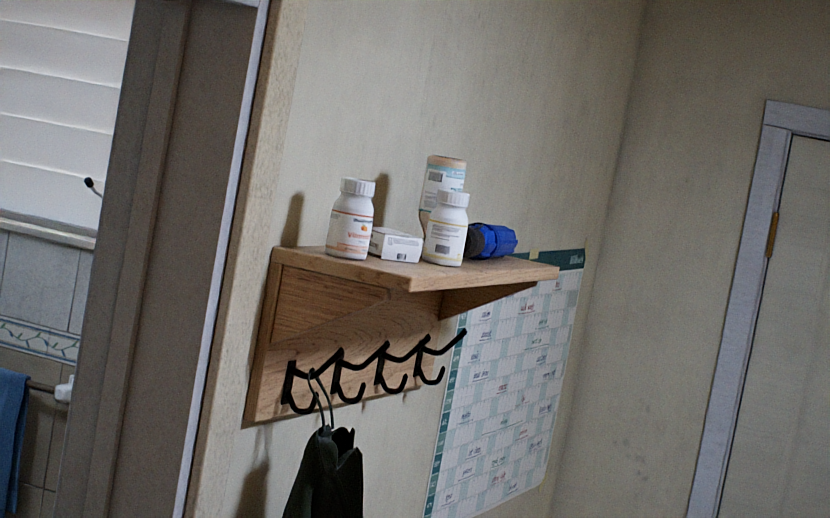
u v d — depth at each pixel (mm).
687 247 3468
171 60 2013
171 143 2028
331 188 2267
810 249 3379
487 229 2474
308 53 2126
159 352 2038
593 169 3372
